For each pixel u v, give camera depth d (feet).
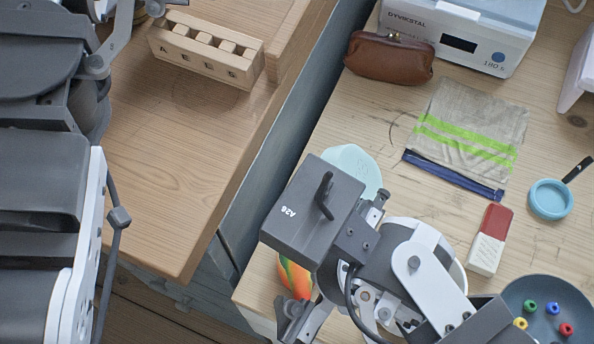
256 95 1.655
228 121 1.619
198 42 1.600
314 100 2.225
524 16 2.089
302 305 1.484
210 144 1.587
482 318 1.054
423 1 2.068
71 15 0.909
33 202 0.825
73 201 0.846
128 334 4.283
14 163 0.846
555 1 2.439
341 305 1.451
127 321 4.326
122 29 0.986
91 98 1.031
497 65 2.173
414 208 2.039
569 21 2.390
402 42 2.038
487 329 1.051
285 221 1.148
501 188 2.037
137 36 1.762
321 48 1.995
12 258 0.916
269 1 1.810
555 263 1.937
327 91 2.417
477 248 1.896
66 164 0.863
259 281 1.938
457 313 1.083
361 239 1.186
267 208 2.152
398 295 1.118
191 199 1.515
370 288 1.128
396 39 2.034
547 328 1.831
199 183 1.535
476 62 2.209
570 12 2.411
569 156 2.113
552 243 1.968
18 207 0.819
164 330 4.288
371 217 1.591
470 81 2.271
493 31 2.025
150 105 1.650
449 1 2.065
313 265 1.136
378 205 1.628
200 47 1.592
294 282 1.715
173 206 1.508
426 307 1.084
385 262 1.154
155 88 1.675
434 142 2.119
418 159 2.106
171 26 1.667
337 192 1.180
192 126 1.615
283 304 1.662
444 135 2.133
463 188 2.068
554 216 1.972
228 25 1.772
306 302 1.526
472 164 2.077
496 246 1.897
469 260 1.881
